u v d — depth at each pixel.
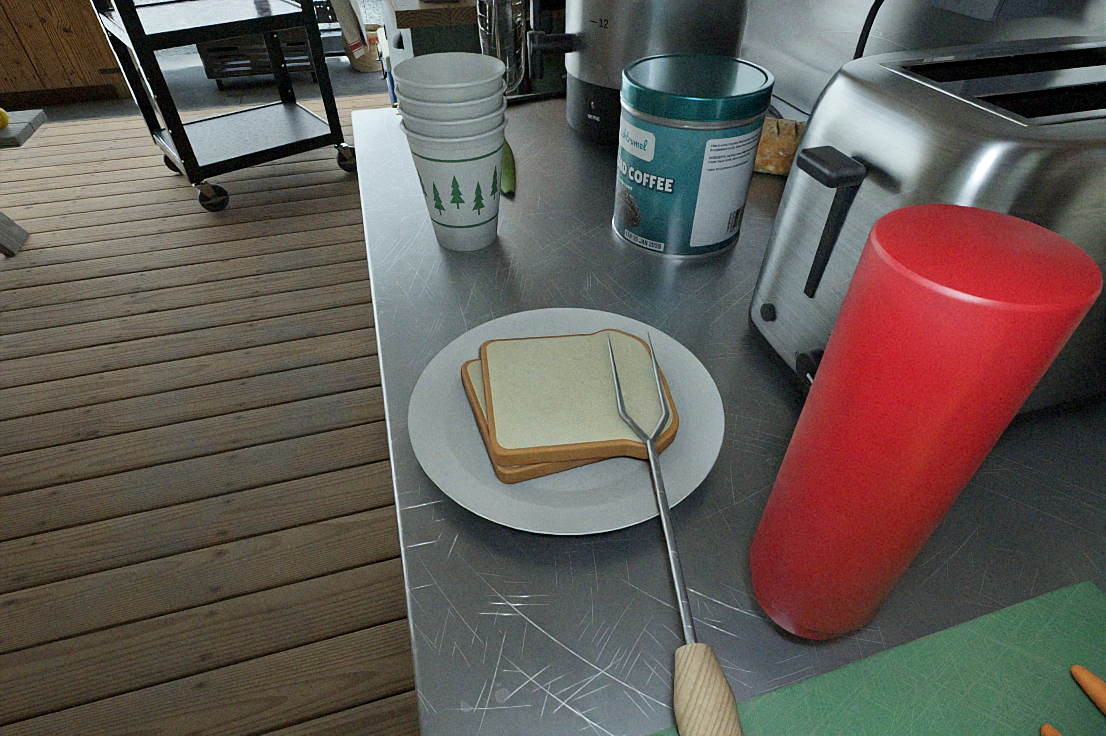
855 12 0.720
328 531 1.394
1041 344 0.148
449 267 0.543
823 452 0.199
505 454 0.336
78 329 1.965
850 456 0.189
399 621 1.235
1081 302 0.143
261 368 1.819
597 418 0.357
